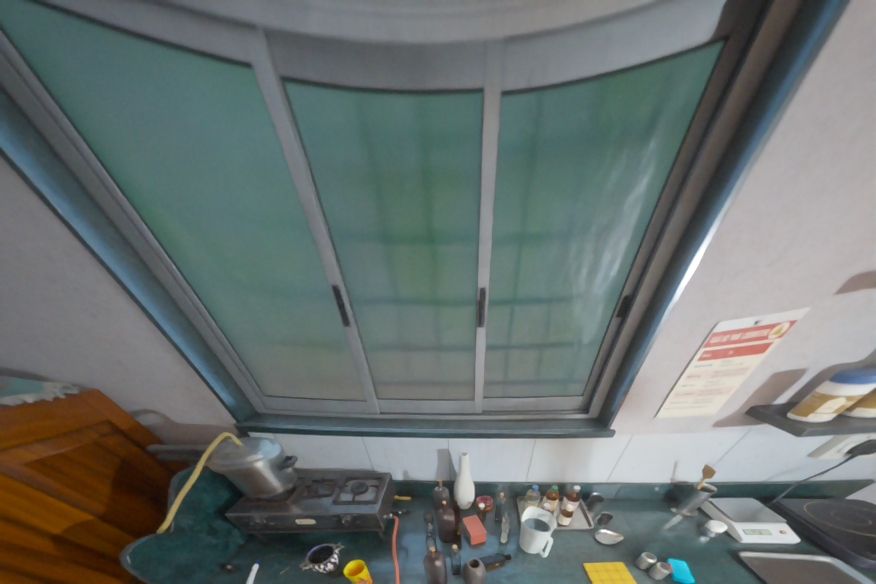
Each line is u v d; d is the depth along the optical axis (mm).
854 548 1113
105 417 1128
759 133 693
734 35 728
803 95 669
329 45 716
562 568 1103
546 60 726
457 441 1212
